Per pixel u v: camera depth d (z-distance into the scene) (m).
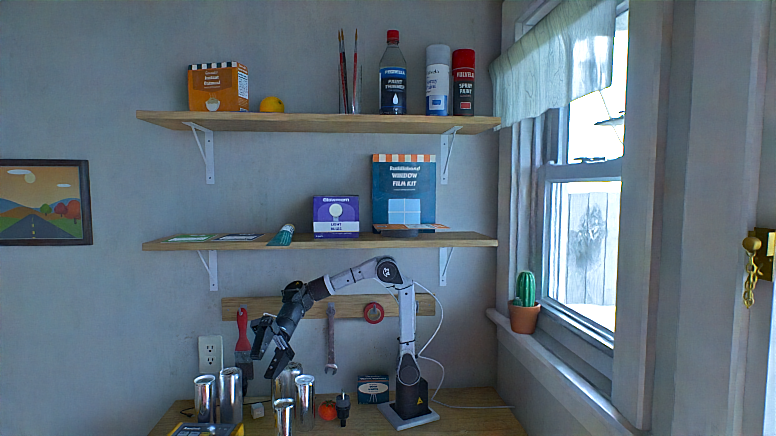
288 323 1.068
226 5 1.225
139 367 1.282
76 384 1.268
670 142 0.638
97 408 1.280
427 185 1.267
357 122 1.080
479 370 1.387
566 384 0.859
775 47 0.481
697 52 0.563
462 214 1.341
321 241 1.087
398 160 1.253
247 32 1.237
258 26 1.238
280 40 1.247
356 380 1.350
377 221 1.261
